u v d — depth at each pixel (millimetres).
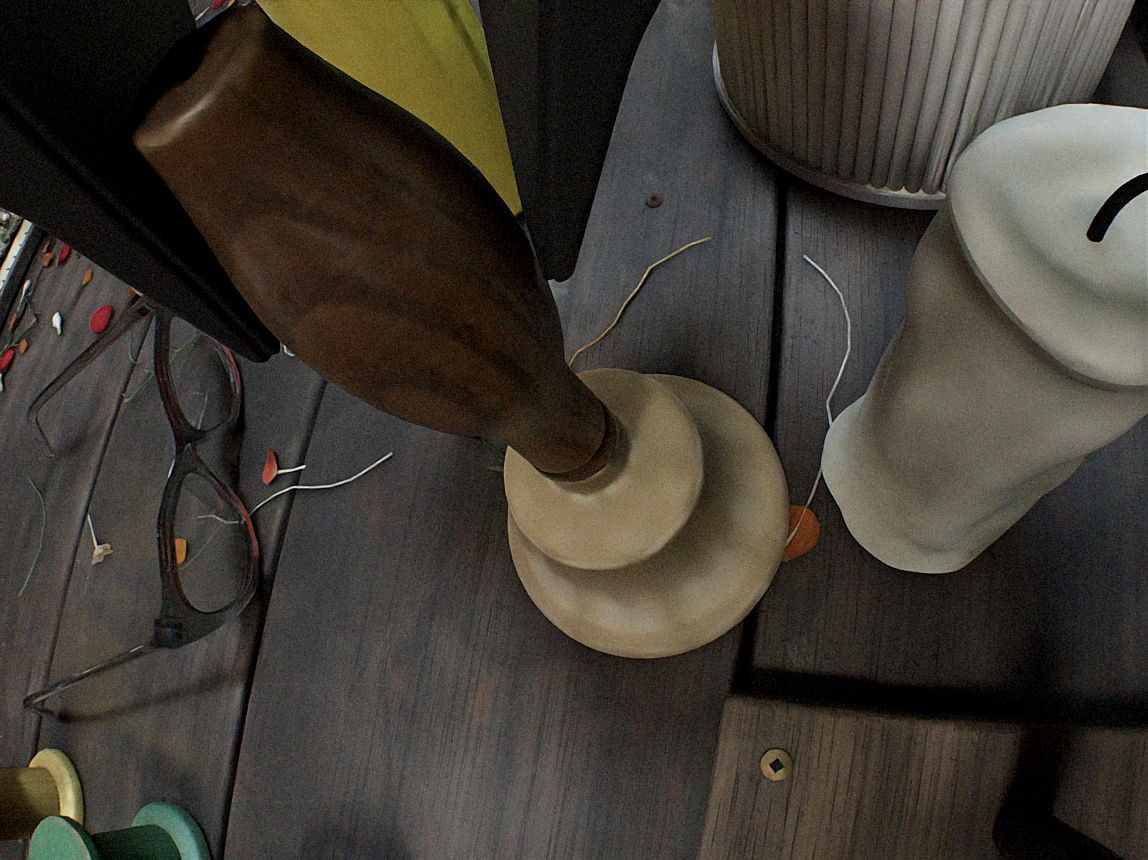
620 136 232
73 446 271
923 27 127
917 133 161
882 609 152
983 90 138
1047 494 148
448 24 158
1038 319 58
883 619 151
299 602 203
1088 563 138
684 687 160
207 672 204
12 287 351
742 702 138
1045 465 81
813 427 174
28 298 348
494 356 59
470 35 168
